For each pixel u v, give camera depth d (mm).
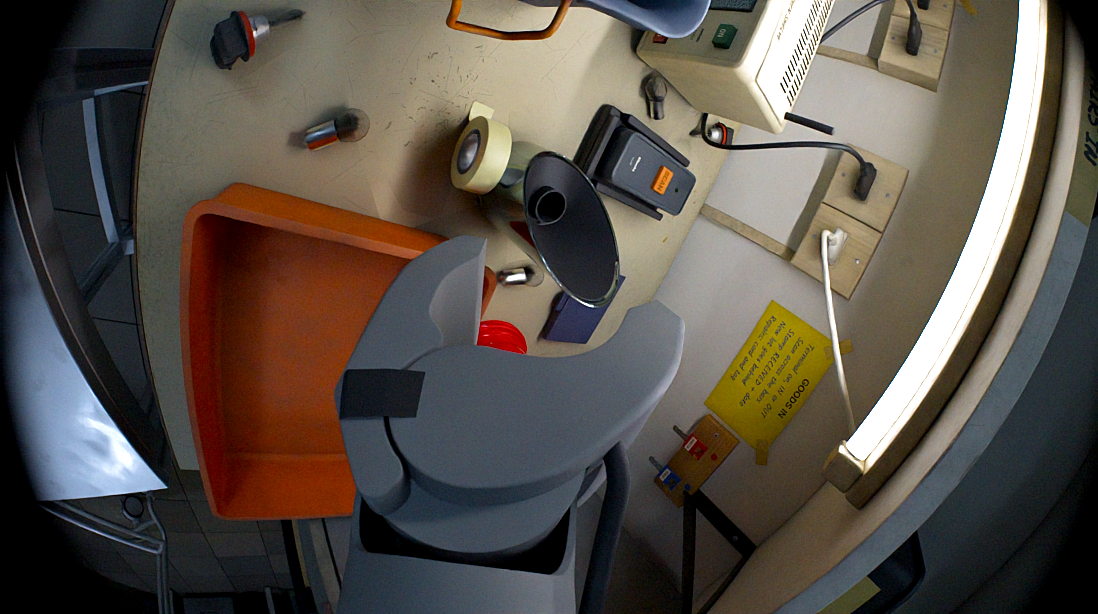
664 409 515
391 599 52
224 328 208
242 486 236
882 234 313
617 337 118
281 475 276
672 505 476
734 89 262
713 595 299
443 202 282
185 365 143
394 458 69
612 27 278
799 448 365
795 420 376
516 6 226
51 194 296
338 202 231
